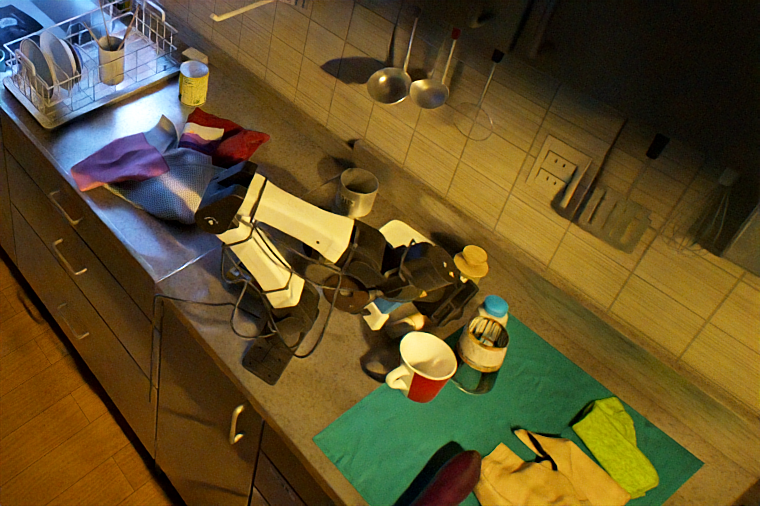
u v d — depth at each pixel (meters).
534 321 1.662
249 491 1.761
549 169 1.536
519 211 1.628
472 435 1.485
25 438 2.359
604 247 1.514
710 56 0.902
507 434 1.489
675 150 1.348
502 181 1.632
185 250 1.783
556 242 1.589
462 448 1.468
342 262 1.377
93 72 2.058
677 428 1.513
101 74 2.157
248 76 2.167
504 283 1.708
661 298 1.469
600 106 1.414
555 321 1.644
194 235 1.815
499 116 1.579
